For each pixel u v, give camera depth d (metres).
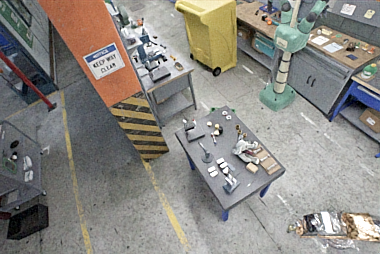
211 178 1.809
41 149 3.466
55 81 4.582
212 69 4.008
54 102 4.303
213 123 2.158
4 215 2.760
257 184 1.702
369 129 2.497
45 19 6.494
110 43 1.571
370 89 2.120
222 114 2.198
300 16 3.006
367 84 2.089
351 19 2.411
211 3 2.946
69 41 1.406
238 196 1.673
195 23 3.324
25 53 3.895
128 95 2.020
